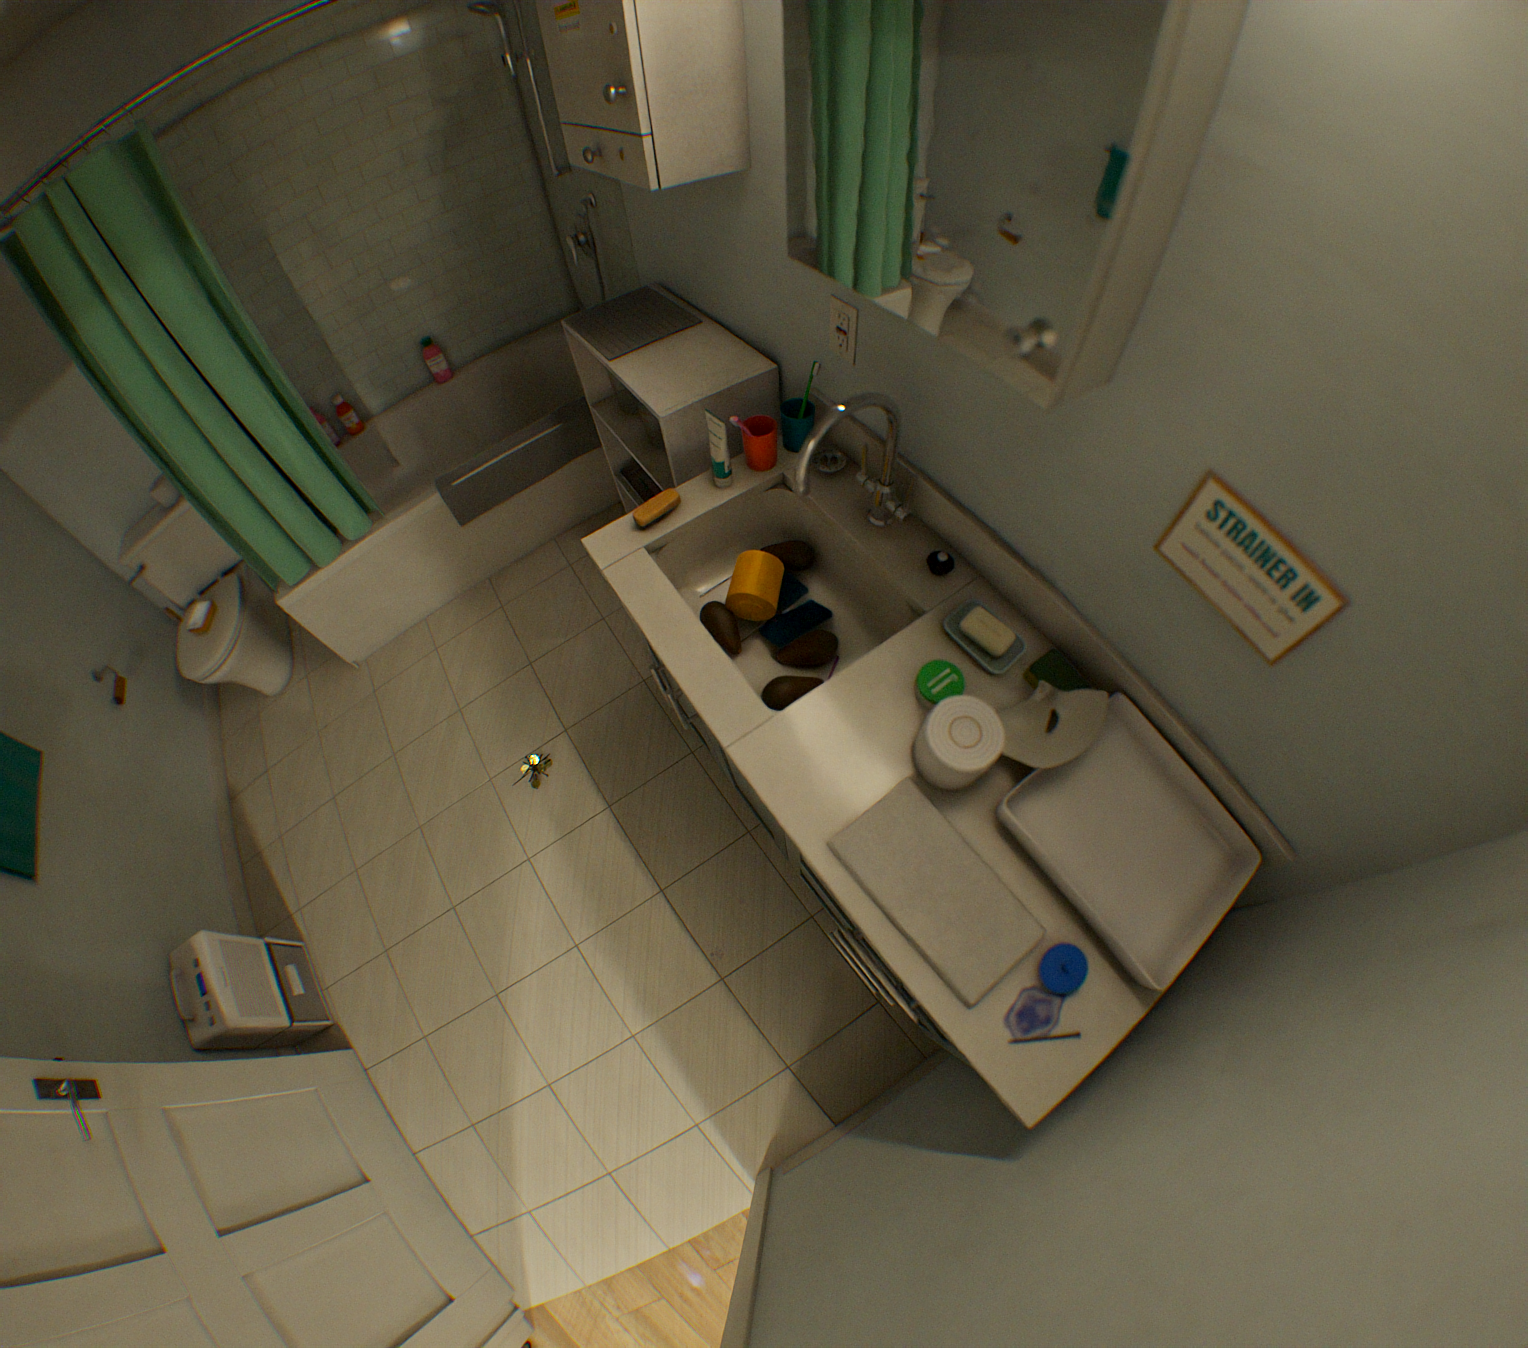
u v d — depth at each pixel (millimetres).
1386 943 401
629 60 542
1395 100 146
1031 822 766
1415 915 386
